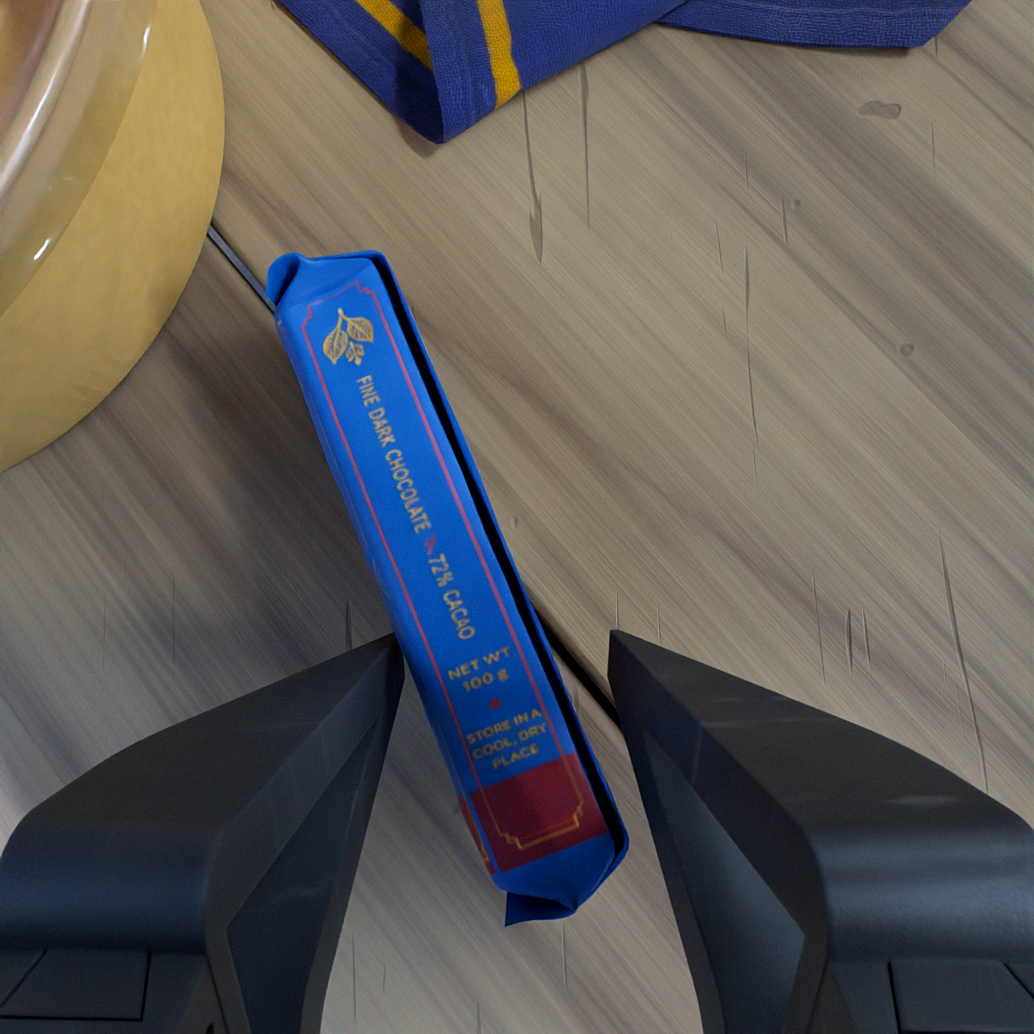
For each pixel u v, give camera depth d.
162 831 0.072
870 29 0.163
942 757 0.149
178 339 0.179
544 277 0.170
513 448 0.166
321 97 0.181
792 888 0.073
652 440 0.163
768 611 0.156
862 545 0.155
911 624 0.152
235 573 0.171
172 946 0.069
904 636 0.152
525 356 0.168
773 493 0.158
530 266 0.170
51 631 0.175
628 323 0.166
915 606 0.153
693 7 0.171
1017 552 0.151
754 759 0.085
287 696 0.108
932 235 0.160
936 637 0.151
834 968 0.066
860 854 0.068
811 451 0.158
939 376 0.157
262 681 0.168
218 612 0.171
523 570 0.163
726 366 0.163
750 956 0.098
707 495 0.160
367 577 0.167
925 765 0.081
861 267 0.161
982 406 0.155
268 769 0.085
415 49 0.178
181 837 0.072
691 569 0.159
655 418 0.163
